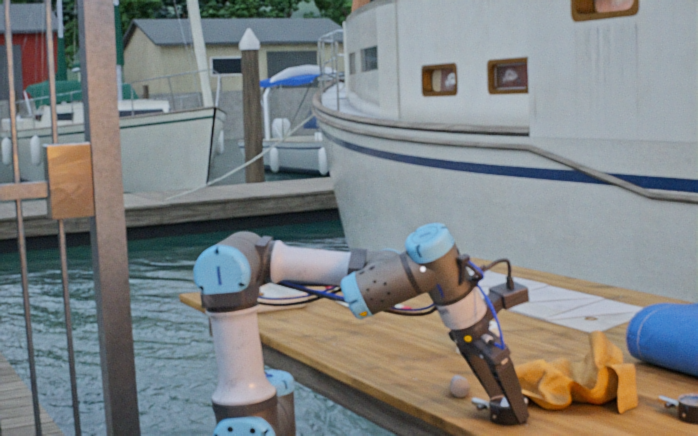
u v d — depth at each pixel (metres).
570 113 5.438
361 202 8.298
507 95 7.154
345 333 2.052
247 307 1.377
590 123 5.304
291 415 1.514
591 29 5.222
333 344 1.962
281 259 1.459
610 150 5.182
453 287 1.335
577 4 5.321
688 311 1.674
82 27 2.671
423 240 1.322
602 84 5.192
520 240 5.934
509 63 7.208
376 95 8.868
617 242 5.199
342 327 2.108
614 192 5.185
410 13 8.184
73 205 2.670
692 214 4.719
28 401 4.314
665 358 1.640
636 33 4.935
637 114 4.988
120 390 2.783
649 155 4.936
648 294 2.315
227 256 1.347
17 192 2.620
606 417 1.451
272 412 1.401
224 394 1.388
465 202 6.433
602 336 1.558
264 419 1.388
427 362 1.803
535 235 5.802
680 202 4.767
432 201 6.838
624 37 5.012
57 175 2.642
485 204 6.226
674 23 4.703
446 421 1.477
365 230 8.355
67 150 2.648
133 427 2.810
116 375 2.774
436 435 1.620
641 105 4.957
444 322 1.377
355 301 1.350
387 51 8.544
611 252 5.247
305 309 2.303
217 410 1.391
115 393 2.777
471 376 1.701
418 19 8.087
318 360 1.849
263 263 1.443
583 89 5.326
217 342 1.390
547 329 2.016
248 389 1.384
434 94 7.978
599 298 2.276
